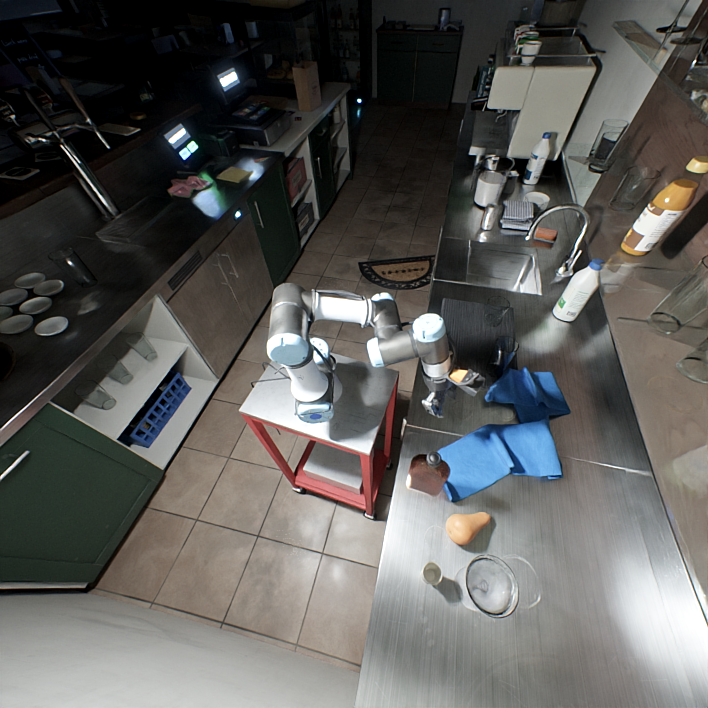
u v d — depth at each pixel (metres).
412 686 0.644
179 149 1.923
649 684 0.655
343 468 1.483
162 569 1.522
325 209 3.242
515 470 0.892
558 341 1.181
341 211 3.489
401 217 3.409
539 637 0.688
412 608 0.714
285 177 2.462
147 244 1.563
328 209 3.517
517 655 0.671
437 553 0.777
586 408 1.013
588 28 2.070
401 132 4.889
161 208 1.759
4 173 1.470
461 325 1.226
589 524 0.815
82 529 1.322
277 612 1.422
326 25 4.907
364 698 0.635
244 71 5.310
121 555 1.559
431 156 4.356
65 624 0.986
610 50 1.656
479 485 0.868
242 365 2.239
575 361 1.125
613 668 0.665
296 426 0.950
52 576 1.247
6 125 4.788
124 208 1.764
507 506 0.840
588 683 0.652
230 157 2.173
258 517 1.651
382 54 5.110
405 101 5.535
